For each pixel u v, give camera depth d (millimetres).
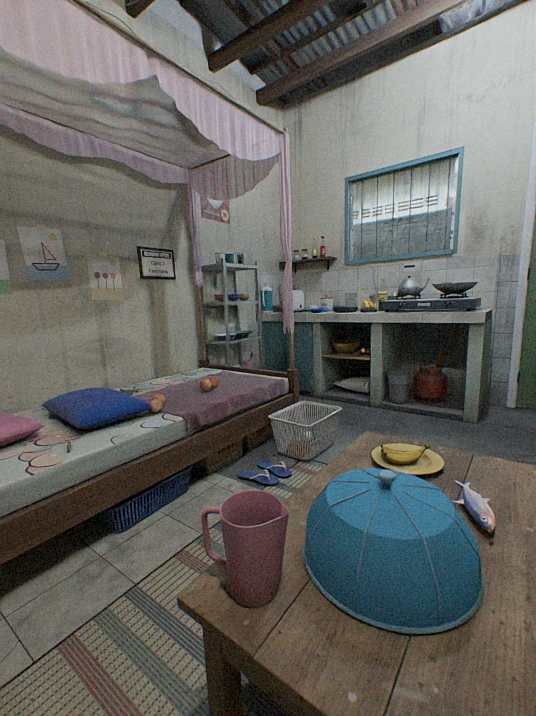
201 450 1713
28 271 1891
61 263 2017
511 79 2485
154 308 2533
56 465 1218
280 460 2038
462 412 2582
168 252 2578
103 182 2176
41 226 1924
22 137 1832
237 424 1917
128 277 2353
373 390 2901
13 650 990
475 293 2815
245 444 2165
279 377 2388
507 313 2717
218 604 610
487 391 2887
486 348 2592
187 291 2763
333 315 2966
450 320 2435
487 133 2609
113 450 1376
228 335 2768
